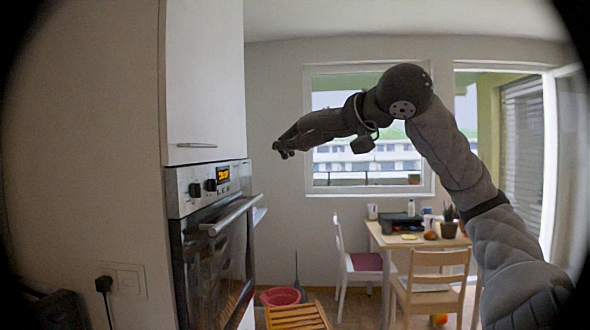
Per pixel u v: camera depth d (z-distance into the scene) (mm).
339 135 399
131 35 537
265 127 2508
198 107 689
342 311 2208
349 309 2232
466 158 377
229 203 860
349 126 381
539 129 2708
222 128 859
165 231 560
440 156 365
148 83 539
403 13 1942
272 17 2006
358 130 349
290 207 2532
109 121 554
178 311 589
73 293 530
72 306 518
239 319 919
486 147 3585
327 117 406
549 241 2292
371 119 349
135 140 550
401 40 2337
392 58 2356
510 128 3344
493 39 2248
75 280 592
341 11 1931
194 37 662
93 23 545
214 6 789
